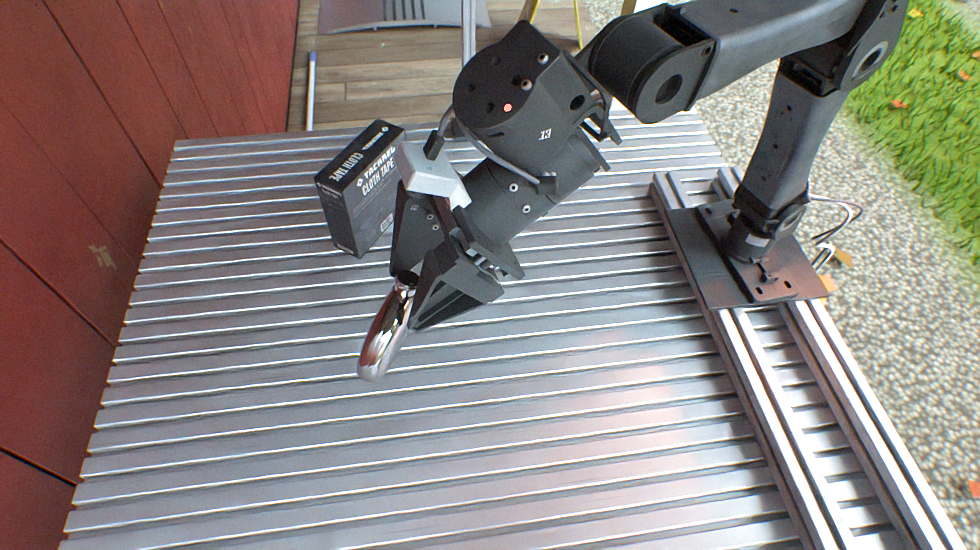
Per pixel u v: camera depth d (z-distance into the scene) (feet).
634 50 1.239
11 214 2.326
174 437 2.260
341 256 2.841
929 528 2.025
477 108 1.110
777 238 2.462
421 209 1.490
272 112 7.014
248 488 2.152
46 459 2.389
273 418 2.323
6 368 2.219
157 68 3.844
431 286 1.332
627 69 1.248
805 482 2.108
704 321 2.683
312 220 2.979
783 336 2.648
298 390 2.401
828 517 2.050
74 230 2.738
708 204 2.896
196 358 2.473
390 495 2.156
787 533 2.121
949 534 2.015
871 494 2.220
